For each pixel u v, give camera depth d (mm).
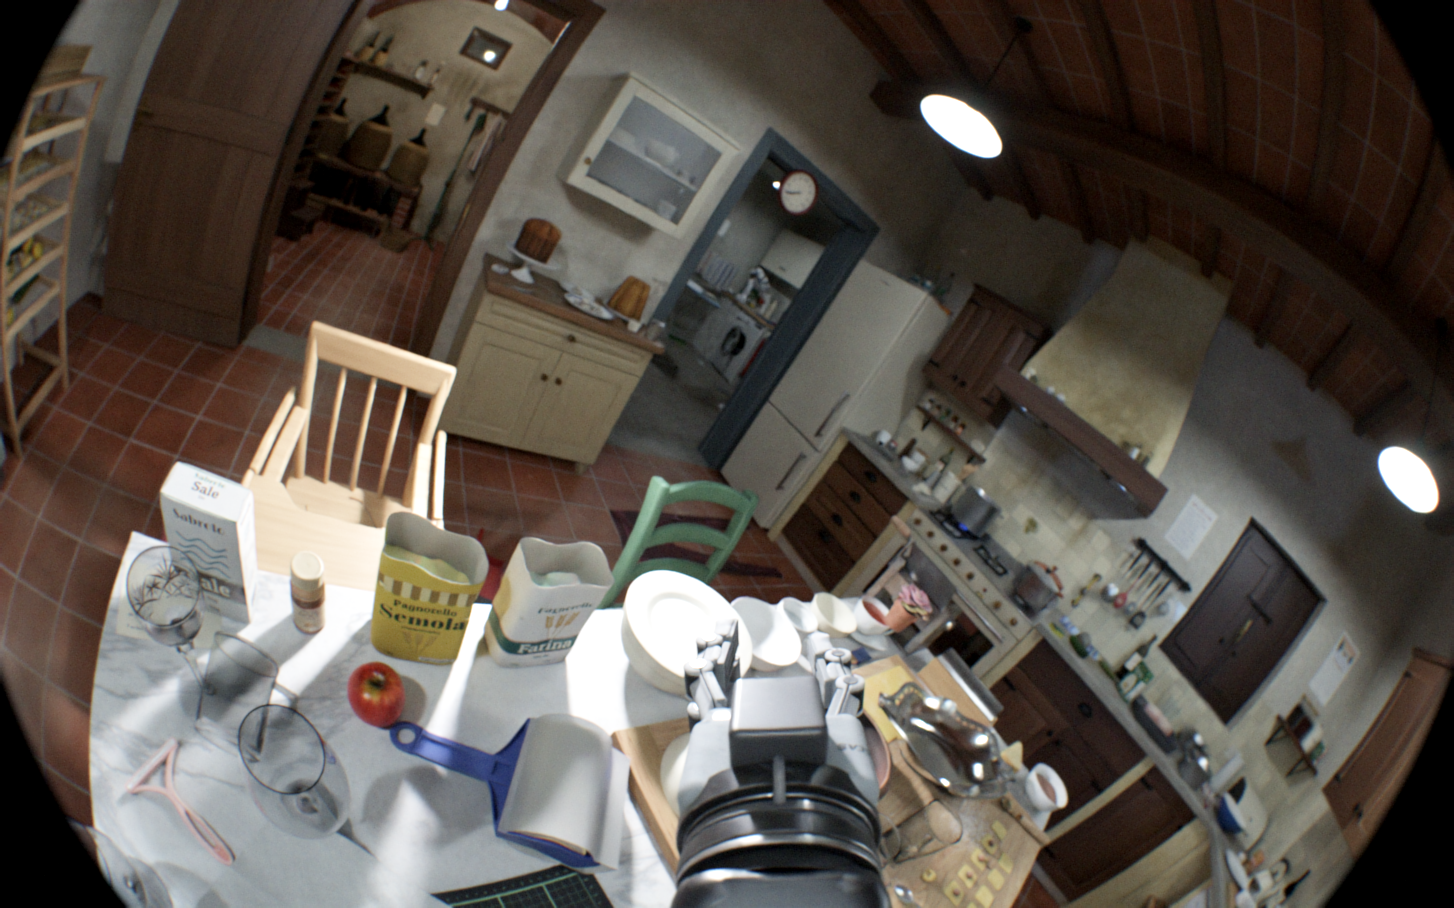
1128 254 1931
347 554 561
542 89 1681
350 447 1615
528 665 519
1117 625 1875
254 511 478
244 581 283
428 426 889
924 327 2764
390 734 333
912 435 3180
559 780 341
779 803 110
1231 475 1553
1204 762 1013
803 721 131
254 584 318
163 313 1067
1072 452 2299
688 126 1839
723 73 2004
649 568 1248
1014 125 1700
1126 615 1853
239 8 611
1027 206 2643
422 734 353
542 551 522
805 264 6024
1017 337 2473
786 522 3075
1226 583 1485
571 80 1726
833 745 142
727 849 95
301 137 1319
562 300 2019
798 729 127
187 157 835
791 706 140
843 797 114
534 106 1712
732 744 128
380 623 384
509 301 1822
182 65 557
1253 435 1471
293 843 166
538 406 2166
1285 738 762
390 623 384
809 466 2984
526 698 485
